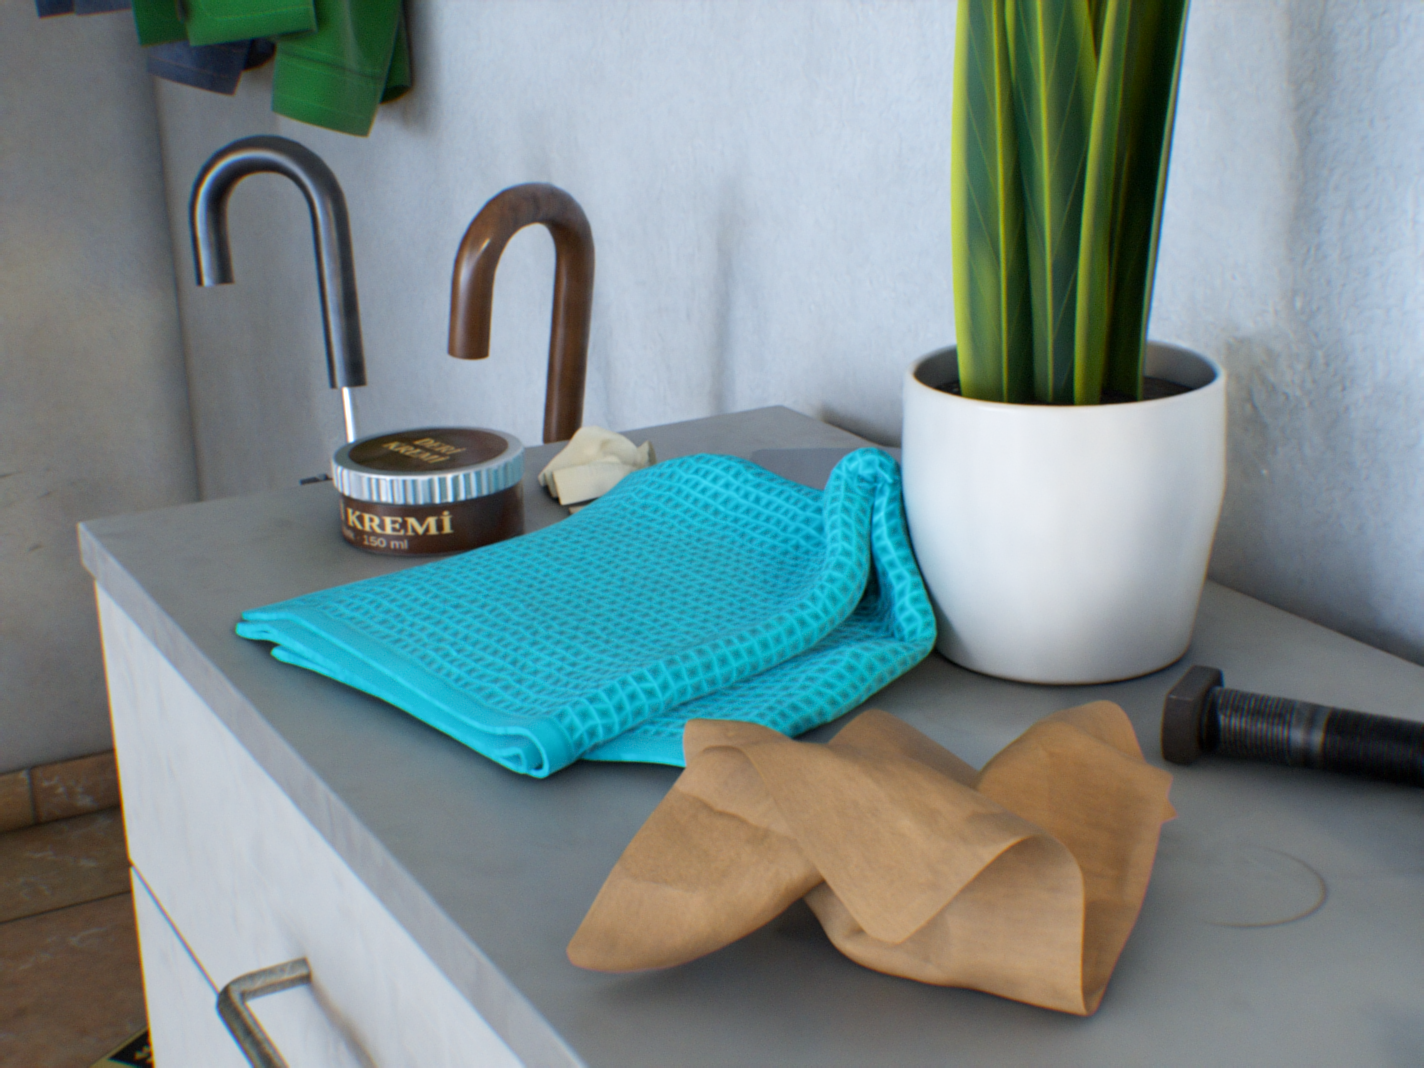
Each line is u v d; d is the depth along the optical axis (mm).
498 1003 624
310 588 943
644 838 601
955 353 863
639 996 606
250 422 2271
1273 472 909
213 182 1374
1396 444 845
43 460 2426
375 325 1872
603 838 701
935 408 794
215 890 933
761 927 641
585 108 1431
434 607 853
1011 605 798
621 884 597
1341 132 843
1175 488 783
